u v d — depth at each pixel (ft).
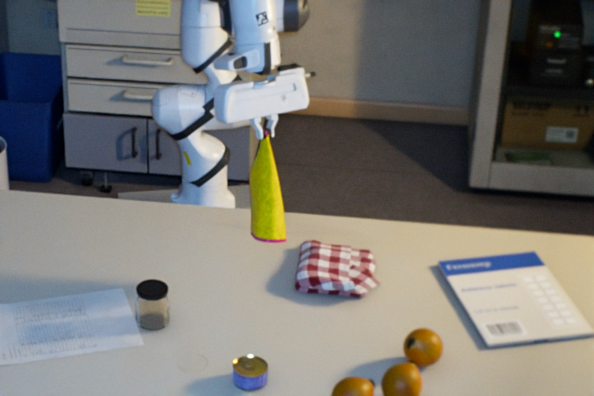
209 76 11.031
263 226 9.565
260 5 9.102
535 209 15.376
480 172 15.348
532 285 9.797
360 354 9.254
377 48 16.816
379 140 16.791
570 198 15.481
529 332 9.339
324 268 9.917
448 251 10.264
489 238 10.396
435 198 15.629
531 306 9.587
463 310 9.639
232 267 10.163
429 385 8.961
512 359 9.165
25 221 10.775
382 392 8.773
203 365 9.200
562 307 9.567
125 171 15.755
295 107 9.430
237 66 9.136
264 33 9.156
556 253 10.203
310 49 16.993
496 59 14.644
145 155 15.522
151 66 14.944
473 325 9.482
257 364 9.008
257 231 9.627
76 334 9.523
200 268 10.163
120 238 10.533
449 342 9.338
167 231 10.599
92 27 14.845
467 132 16.899
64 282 10.059
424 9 16.450
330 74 17.110
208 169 11.326
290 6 9.387
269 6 9.135
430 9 16.436
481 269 9.982
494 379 8.995
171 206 10.904
